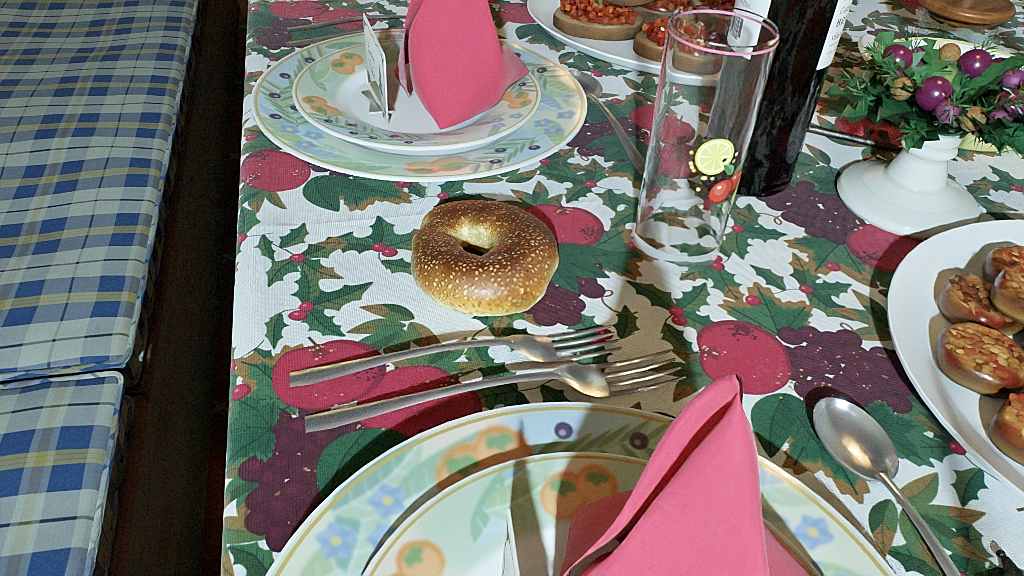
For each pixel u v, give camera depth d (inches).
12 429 28.17
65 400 29.45
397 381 17.05
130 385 32.30
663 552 9.71
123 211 38.83
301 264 19.93
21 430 28.15
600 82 29.30
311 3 33.60
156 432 38.65
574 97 26.37
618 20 31.82
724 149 18.31
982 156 26.64
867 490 15.57
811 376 17.95
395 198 22.46
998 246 21.69
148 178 41.22
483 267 18.40
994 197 24.60
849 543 13.63
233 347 17.62
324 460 15.32
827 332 19.16
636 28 31.92
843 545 13.62
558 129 24.68
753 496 8.98
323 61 26.97
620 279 20.27
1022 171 26.00
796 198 23.84
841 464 15.60
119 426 29.67
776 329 19.13
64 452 27.56
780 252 21.62
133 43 53.42
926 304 19.74
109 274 35.03
